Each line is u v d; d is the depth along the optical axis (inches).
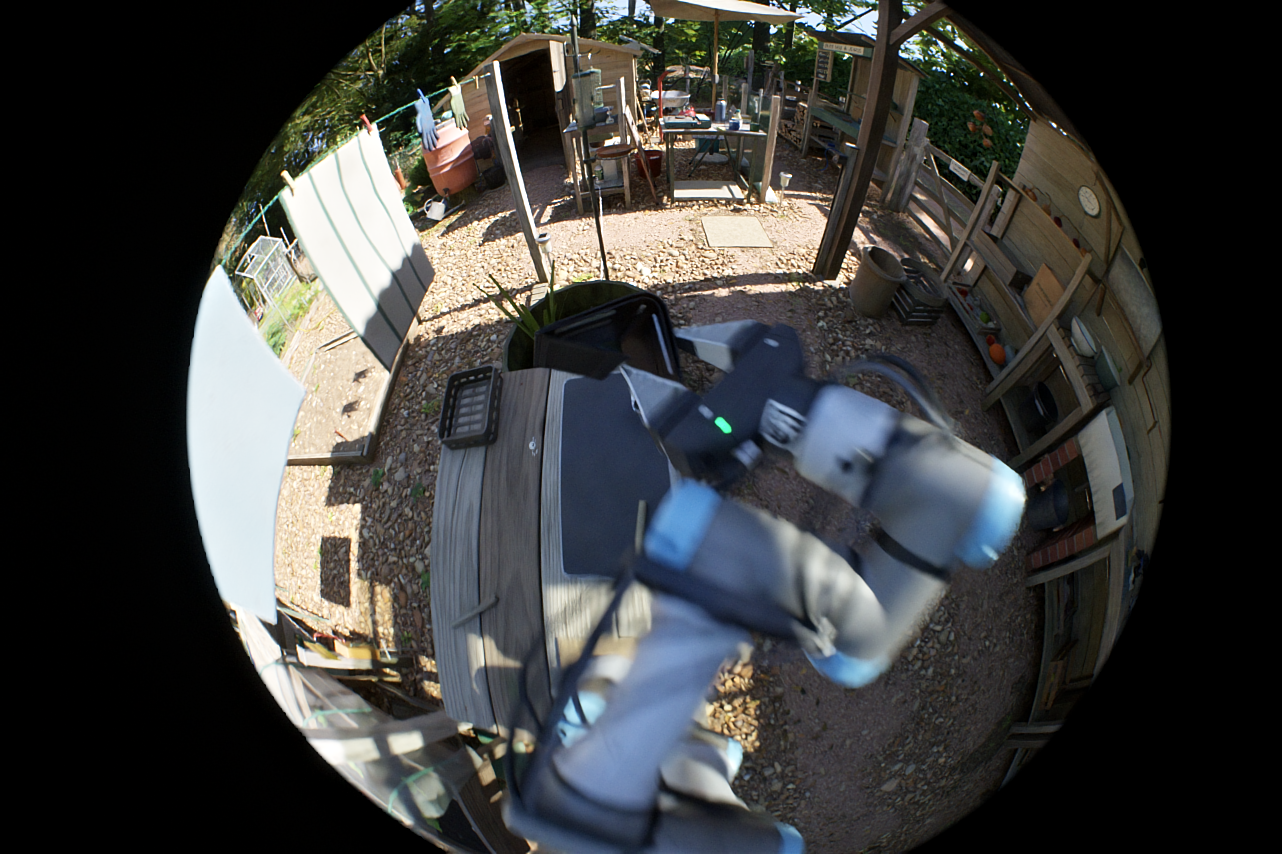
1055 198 24.87
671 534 6.66
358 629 35.92
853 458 6.51
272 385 8.95
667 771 7.38
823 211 99.86
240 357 5.14
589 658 4.75
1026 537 44.45
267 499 7.55
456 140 82.46
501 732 13.82
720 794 5.16
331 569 41.11
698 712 5.00
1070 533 29.61
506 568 20.44
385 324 23.55
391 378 62.22
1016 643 31.67
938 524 5.21
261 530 6.15
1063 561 32.06
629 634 3.74
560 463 24.18
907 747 26.88
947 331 73.25
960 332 73.64
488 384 27.61
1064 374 41.97
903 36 14.86
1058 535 35.40
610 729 4.40
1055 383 46.00
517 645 17.76
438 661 16.05
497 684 16.00
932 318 70.77
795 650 5.15
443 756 13.61
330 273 14.34
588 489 23.29
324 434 53.71
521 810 2.16
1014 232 47.91
